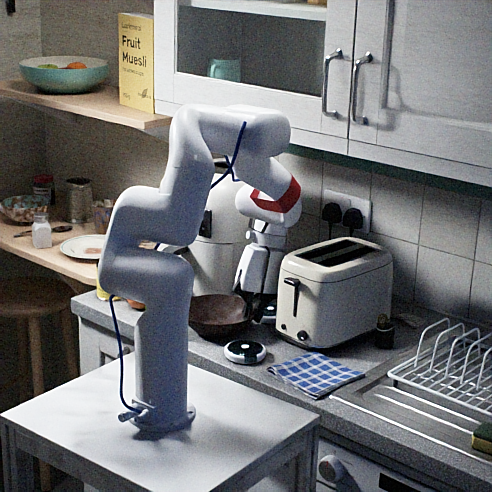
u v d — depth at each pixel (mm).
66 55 3069
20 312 2919
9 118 3123
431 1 1774
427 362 1976
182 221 1612
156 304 1600
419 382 1947
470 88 1761
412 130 1867
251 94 2133
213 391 1820
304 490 1764
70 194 2895
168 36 2271
